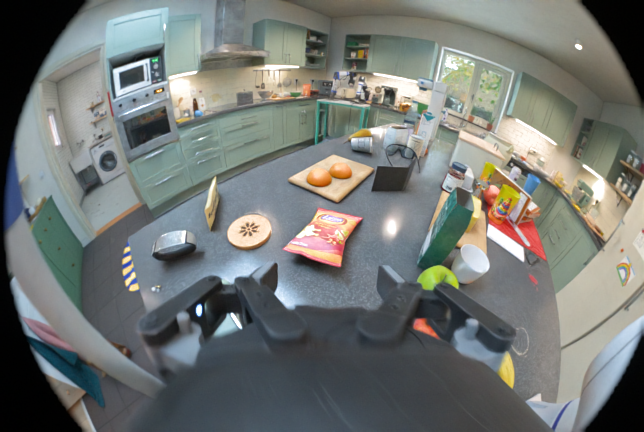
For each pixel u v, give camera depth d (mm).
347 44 2427
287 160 685
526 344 201
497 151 712
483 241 414
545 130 1340
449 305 74
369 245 400
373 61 2401
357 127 3013
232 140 1989
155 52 856
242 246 351
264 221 412
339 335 55
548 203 1561
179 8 742
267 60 1930
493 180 613
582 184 981
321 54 2618
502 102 1860
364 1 1574
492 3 598
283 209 465
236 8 1137
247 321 70
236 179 559
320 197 518
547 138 1394
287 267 339
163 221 383
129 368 54
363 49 2523
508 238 451
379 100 2766
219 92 1931
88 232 1017
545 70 980
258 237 374
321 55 2631
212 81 1755
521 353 190
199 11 957
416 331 55
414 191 597
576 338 395
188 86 1536
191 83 1544
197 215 416
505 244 428
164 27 611
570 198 1135
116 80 584
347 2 1674
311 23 2241
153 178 1352
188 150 1577
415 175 696
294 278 323
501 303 287
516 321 247
